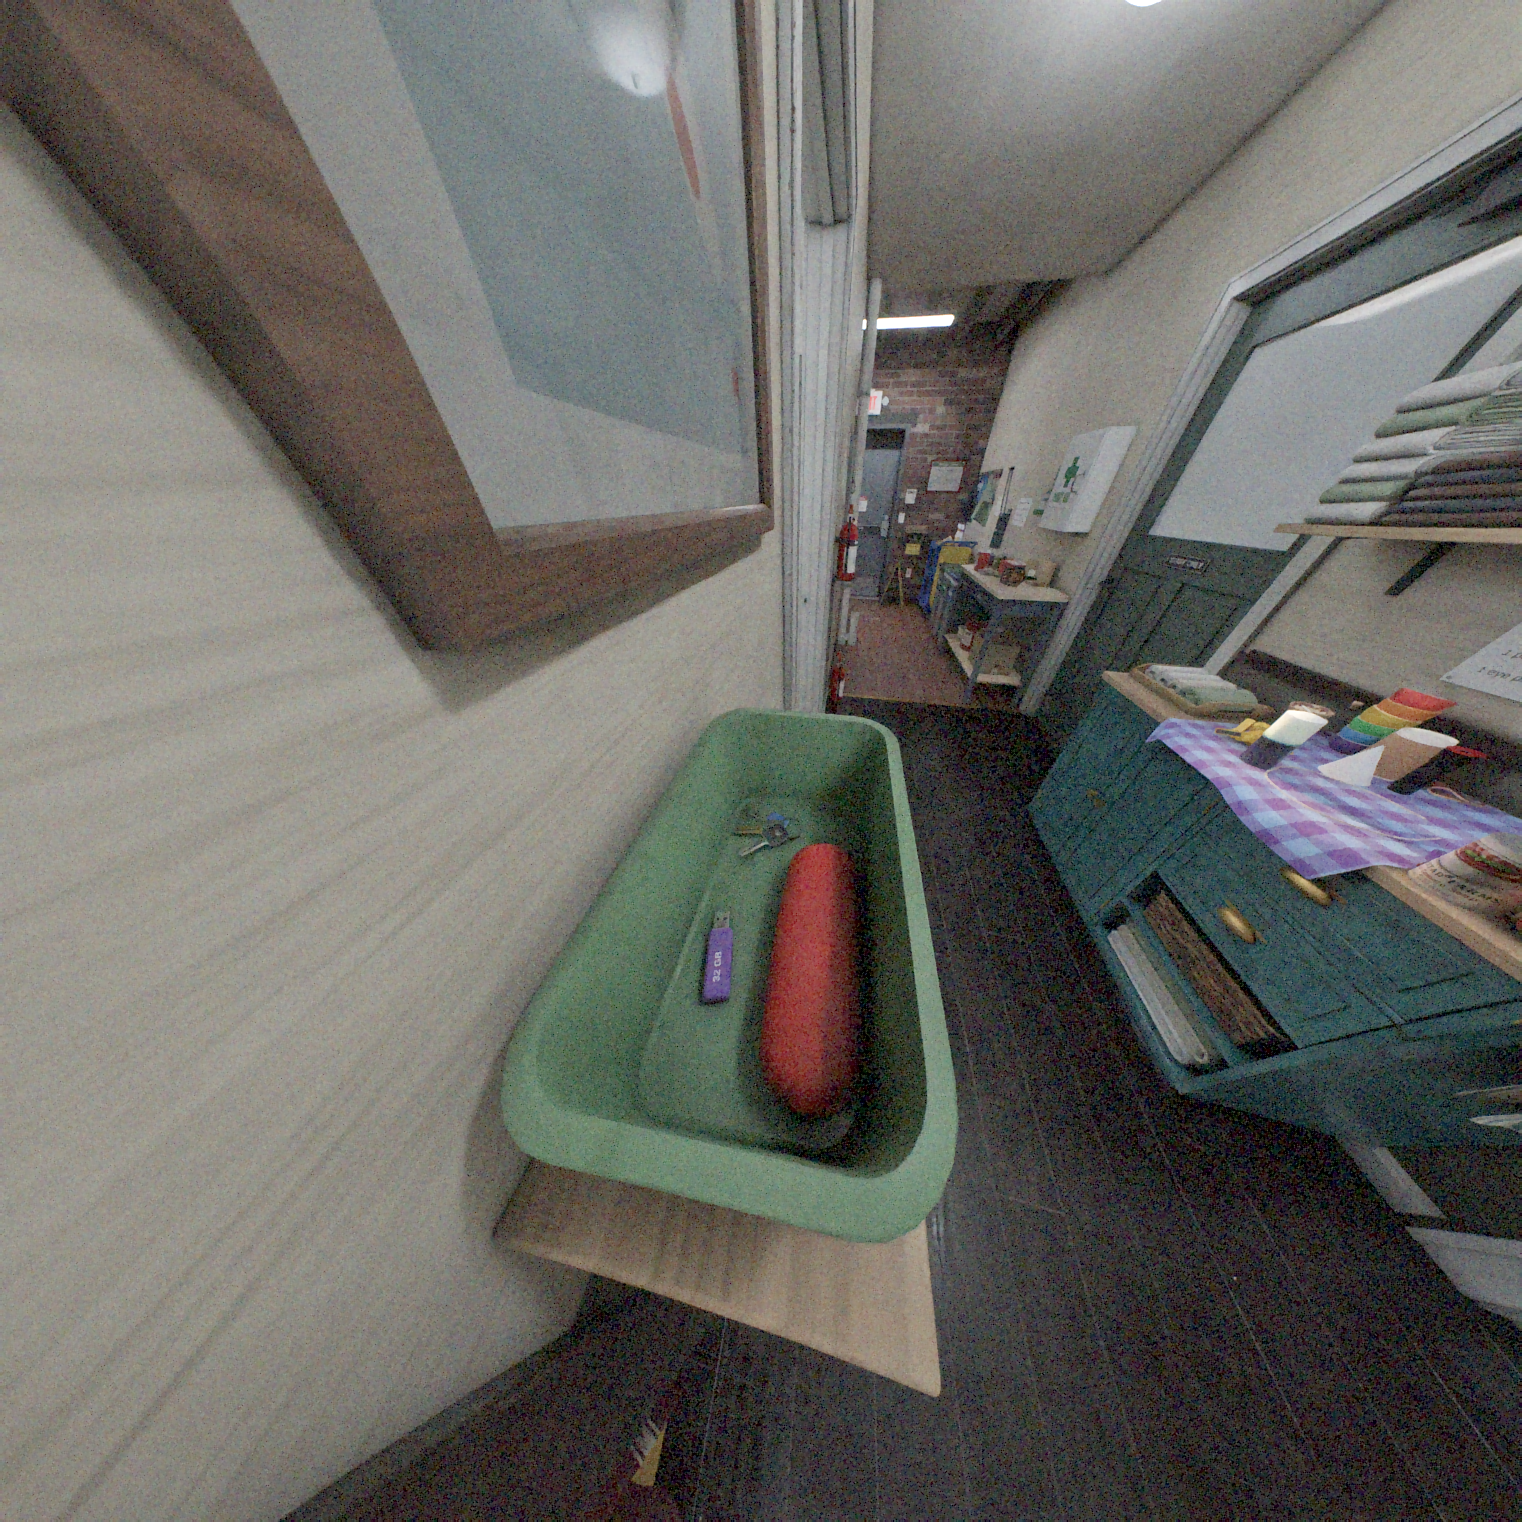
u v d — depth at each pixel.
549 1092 0.122
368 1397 0.126
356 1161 0.110
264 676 0.081
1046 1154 0.915
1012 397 3.611
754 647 0.491
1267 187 1.441
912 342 3.828
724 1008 0.226
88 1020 0.069
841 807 0.368
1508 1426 0.726
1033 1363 0.716
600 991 0.168
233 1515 0.102
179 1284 0.085
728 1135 0.182
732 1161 0.109
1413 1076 0.687
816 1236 0.161
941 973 1.241
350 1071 0.105
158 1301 0.083
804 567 1.608
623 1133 0.113
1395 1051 0.651
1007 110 1.395
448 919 0.125
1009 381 3.741
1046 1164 0.902
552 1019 0.140
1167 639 1.654
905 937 0.167
